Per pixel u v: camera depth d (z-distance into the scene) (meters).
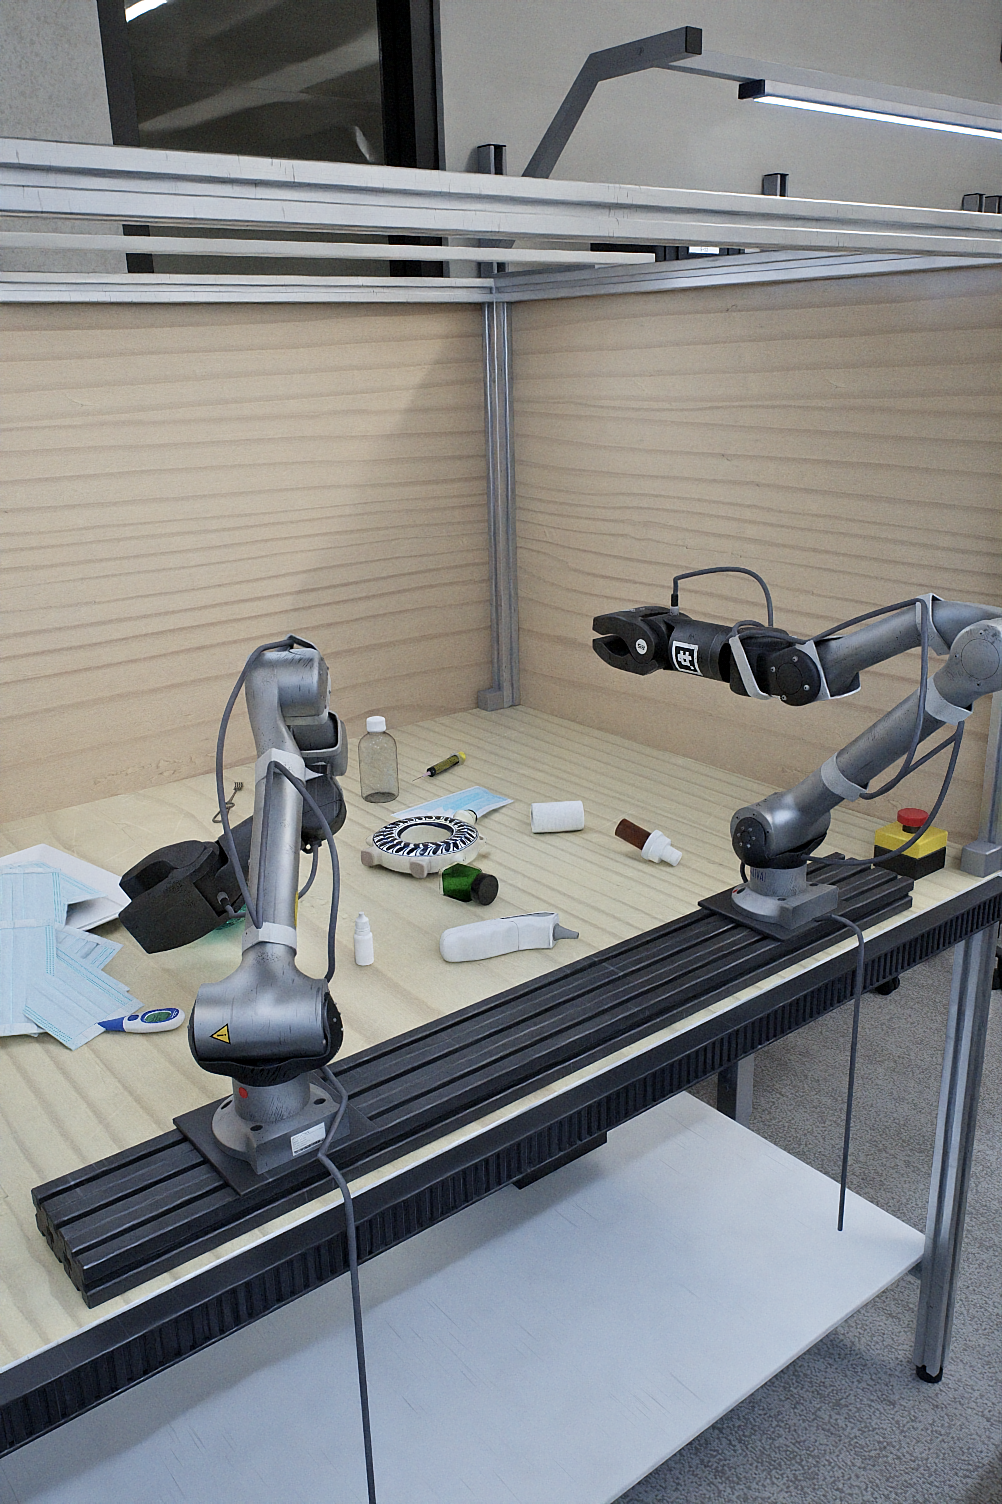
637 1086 1.208
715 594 1.987
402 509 2.230
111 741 1.987
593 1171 2.089
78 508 1.866
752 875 1.437
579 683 2.307
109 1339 0.900
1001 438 1.547
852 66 3.016
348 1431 1.598
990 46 3.348
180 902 1.349
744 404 1.856
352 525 2.173
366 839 1.743
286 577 2.115
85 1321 0.913
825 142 3.017
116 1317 0.920
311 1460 1.557
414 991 1.372
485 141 2.397
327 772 1.393
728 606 1.970
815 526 1.802
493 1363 1.699
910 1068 2.765
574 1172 2.087
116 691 1.973
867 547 1.739
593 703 2.287
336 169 0.817
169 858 1.377
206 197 0.768
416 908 1.576
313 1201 1.036
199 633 2.039
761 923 1.407
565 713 2.359
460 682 2.409
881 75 3.091
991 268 1.510
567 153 2.529
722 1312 1.777
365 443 2.150
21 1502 1.511
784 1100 2.662
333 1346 1.735
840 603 1.797
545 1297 1.814
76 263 1.964
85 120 1.923
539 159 2.257
